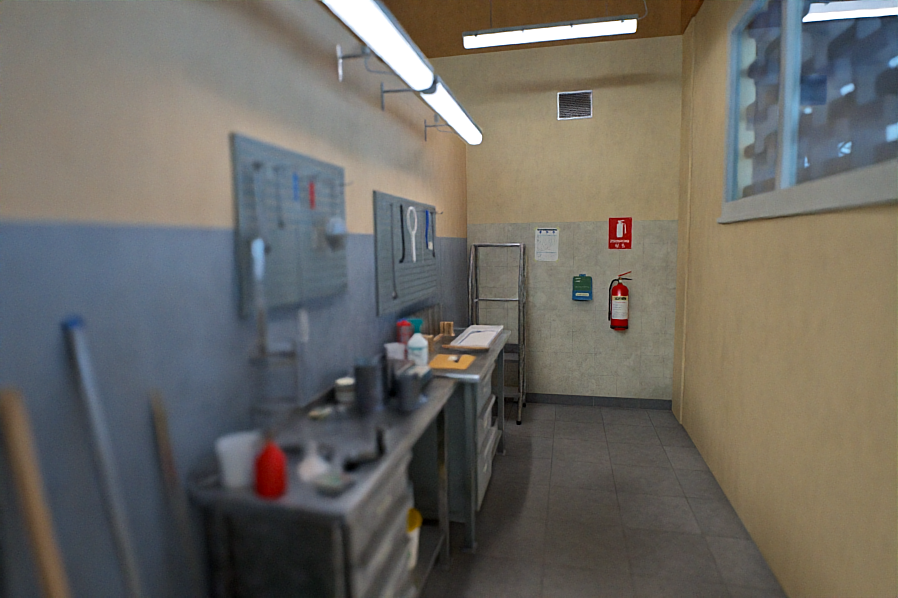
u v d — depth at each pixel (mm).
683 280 4113
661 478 3220
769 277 2388
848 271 1699
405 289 2922
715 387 3246
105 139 1031
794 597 2043
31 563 886
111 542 1052
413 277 3069
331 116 2028
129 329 1097
